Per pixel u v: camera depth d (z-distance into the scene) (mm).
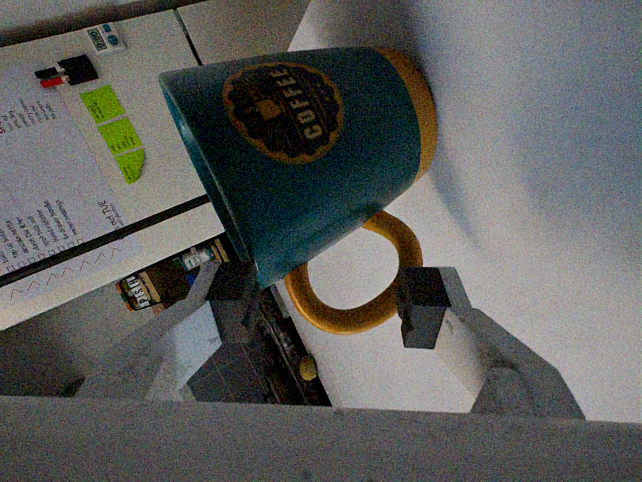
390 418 54
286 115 102
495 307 153
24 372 1453
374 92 116
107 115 864
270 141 99
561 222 107
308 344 883
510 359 70
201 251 1257
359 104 113
